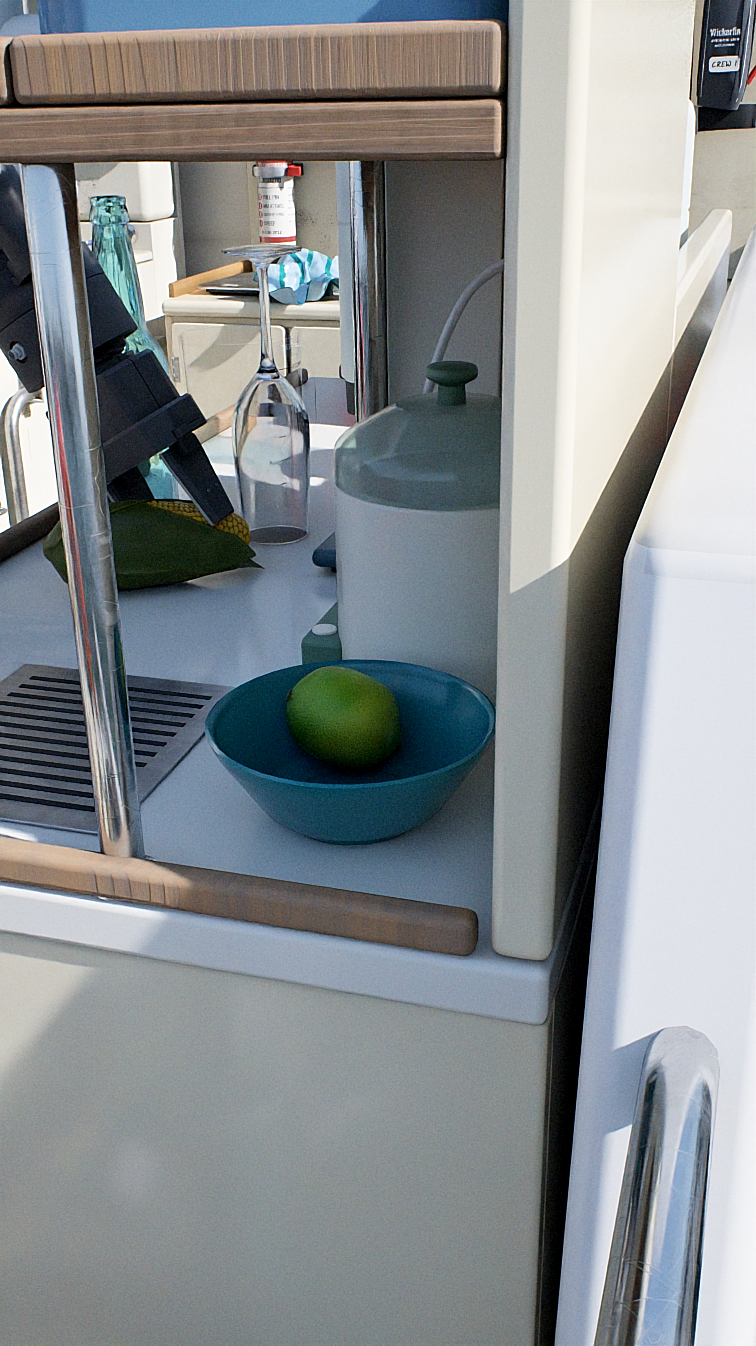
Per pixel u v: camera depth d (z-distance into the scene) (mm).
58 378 480
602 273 461
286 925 538
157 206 2824
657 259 649
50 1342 701
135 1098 608
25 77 434
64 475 495
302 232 2880
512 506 444
